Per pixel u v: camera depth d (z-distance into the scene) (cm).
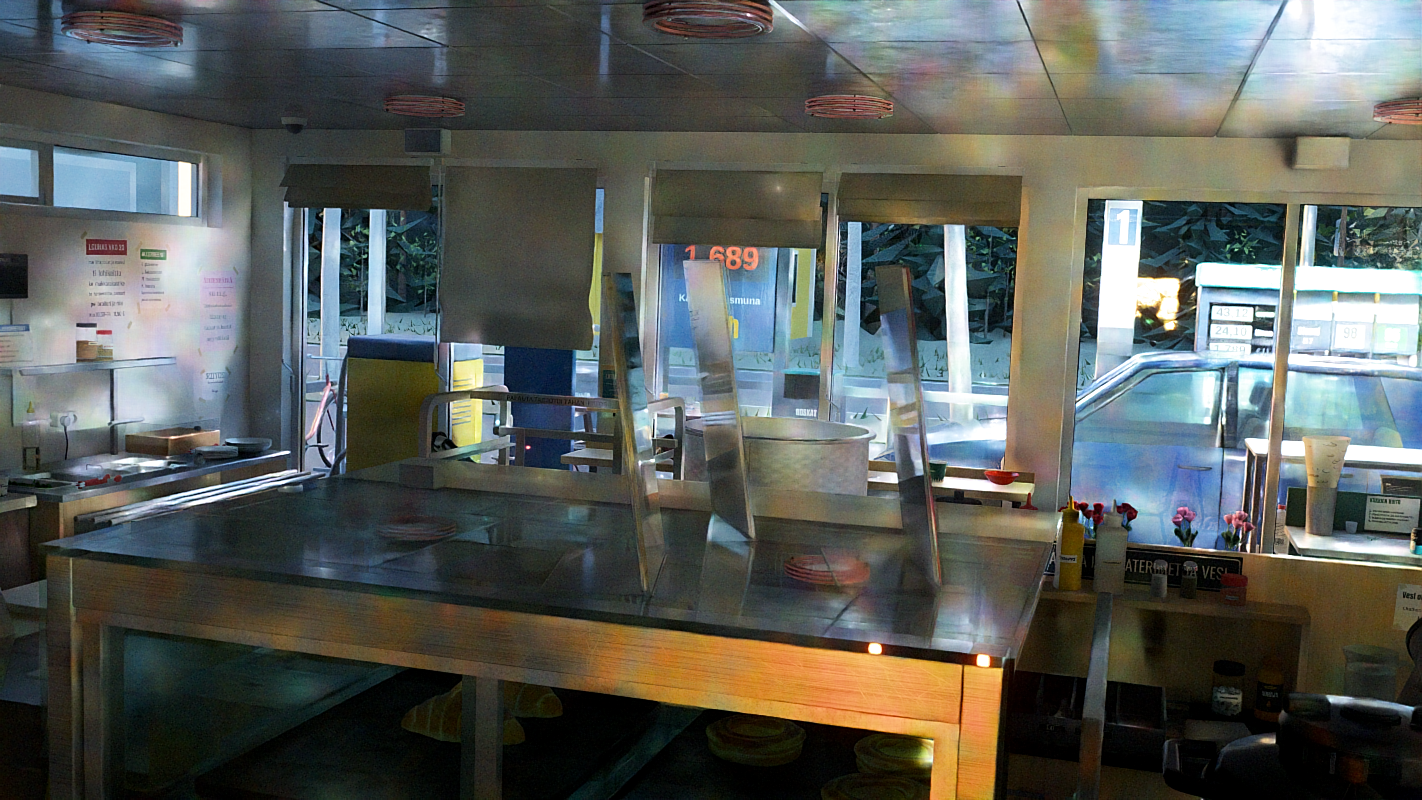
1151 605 306.5
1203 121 541.3
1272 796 109.9
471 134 697.7
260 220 738.1
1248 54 385.8
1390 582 302.3
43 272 600.2
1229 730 284.8
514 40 414.1
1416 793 108.1
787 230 648.5
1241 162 592.6
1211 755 123.4
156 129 663.4
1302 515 595.1
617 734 145.7
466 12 370.7
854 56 419.2
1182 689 317.3
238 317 734.9
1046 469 627.6
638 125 644.0
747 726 143.9
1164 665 318.0
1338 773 110.0
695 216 660.1
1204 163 597.0
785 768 137.6
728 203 652.9
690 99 539.6
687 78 481.4
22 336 561.7
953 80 460.5
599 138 677.8
